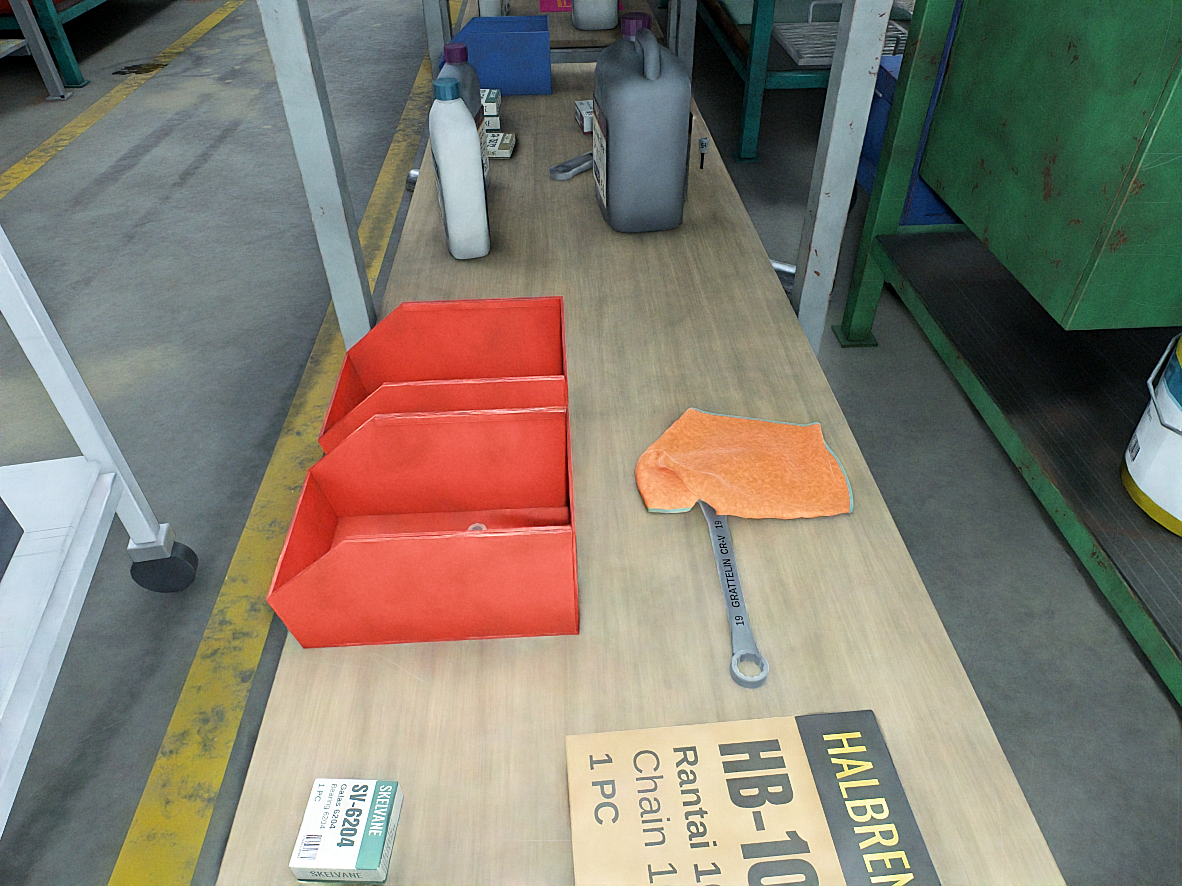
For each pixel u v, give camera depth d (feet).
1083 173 2.645
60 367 2.480
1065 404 2.975
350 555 1.904
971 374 3.164
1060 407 2.962
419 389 2.360
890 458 3.757
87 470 2.685
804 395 2.962
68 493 2.600
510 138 4.879
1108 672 2.865
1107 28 2.502
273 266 5.287
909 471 3.687
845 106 2.866
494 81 5.632
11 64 9.046
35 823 2.500
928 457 3.759
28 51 7.731
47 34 8.033
